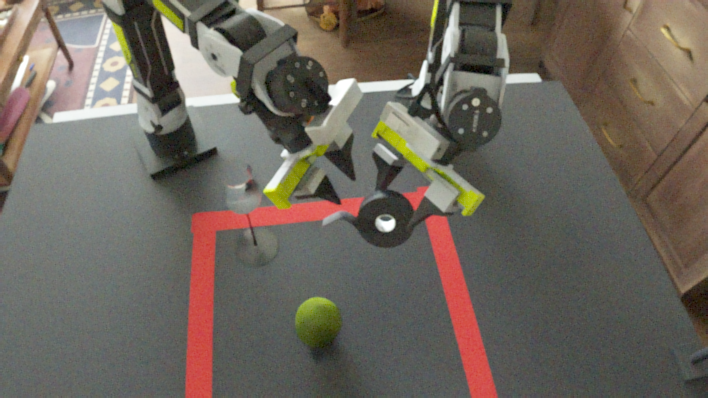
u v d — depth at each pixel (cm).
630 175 172.5
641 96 155.9
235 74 51.0
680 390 66.9
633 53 160.7
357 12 249.6
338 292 75.7
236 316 72.5
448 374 68.4
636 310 75.0
